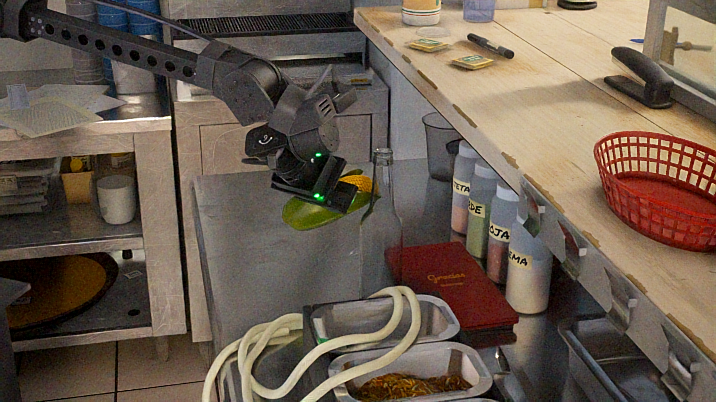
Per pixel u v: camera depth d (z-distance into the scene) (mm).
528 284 1260
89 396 2805
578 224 964
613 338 1168
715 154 1013
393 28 1746
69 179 2889
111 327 2850
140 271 3174
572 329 1145
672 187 1045
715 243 896
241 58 1213
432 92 1420
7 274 3074
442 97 1373
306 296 1325
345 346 1053
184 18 2894
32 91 2777
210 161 2591
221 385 1148
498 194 1318
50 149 2554
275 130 1213
